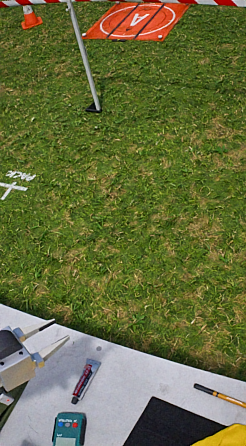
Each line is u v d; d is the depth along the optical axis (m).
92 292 2.111
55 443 0.920
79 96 3.222
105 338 1.940
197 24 3.662
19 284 2.218
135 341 1.903
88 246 2.296
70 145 2.862
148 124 2.850
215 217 2.258
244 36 3.398
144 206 2.400
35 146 2.930
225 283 2.001
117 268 2.173
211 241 2.167
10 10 4.774
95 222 2.393
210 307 1.938
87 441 0.938
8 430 0.985
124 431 0.940
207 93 2.958
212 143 2.621
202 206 2.322
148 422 0.940
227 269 2.046
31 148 2.902
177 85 3.083
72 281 2.174
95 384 1.028
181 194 2.404
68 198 2.550
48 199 2.577
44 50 3.854
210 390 0.952
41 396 1.031
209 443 0.869
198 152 2.593
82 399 1.009
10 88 3.517
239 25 3.512
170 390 0.984
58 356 1.095
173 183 2.469
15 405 1.025
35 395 1.035
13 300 2.164
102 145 2.778
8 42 4.152
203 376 0.990
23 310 2.093
